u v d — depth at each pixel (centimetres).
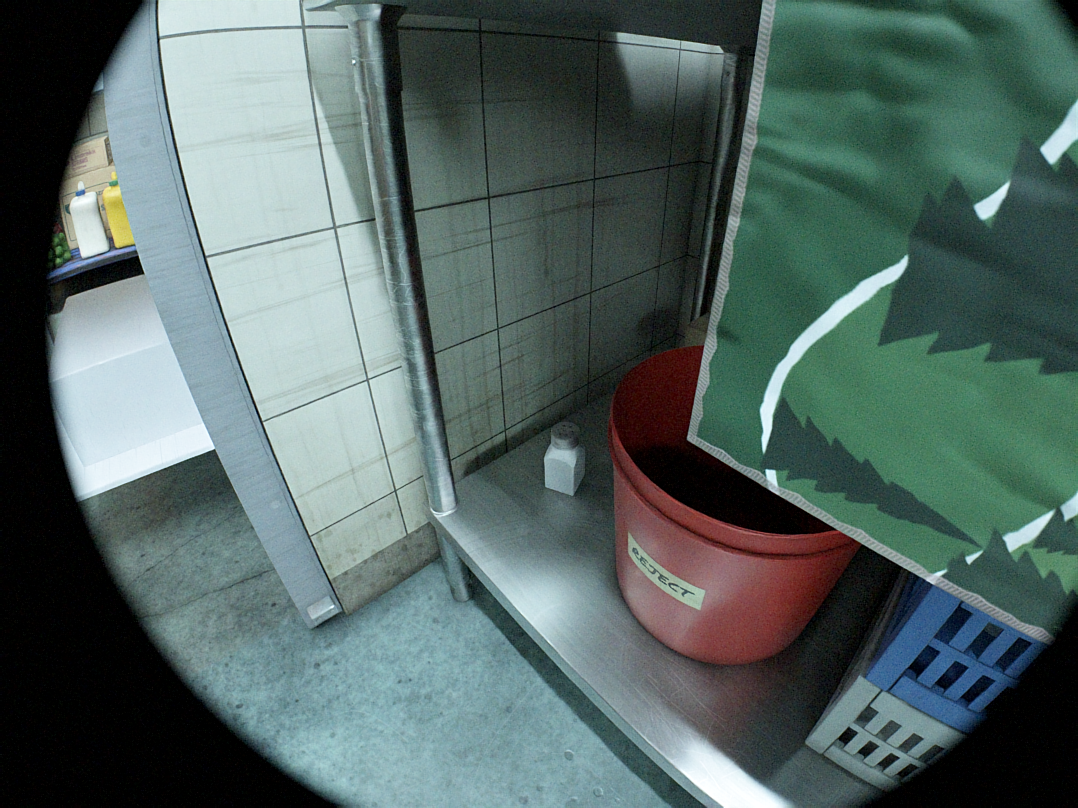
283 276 48.4
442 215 59.6
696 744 40.5
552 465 66.1
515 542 60.4
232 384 49.2
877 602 53.4
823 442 15.7
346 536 65.3
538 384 84.3
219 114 39.1
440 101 54.2
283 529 59.1
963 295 11.6
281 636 65.7
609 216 82.3
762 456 17.7
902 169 11.7
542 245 73.5
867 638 46.7
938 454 13.1
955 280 11.6
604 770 54.0
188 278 42.8
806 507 17.0
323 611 65.5
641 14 42.3
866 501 15.2
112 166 167.6
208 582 71.5
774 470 17.5
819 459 16.0
